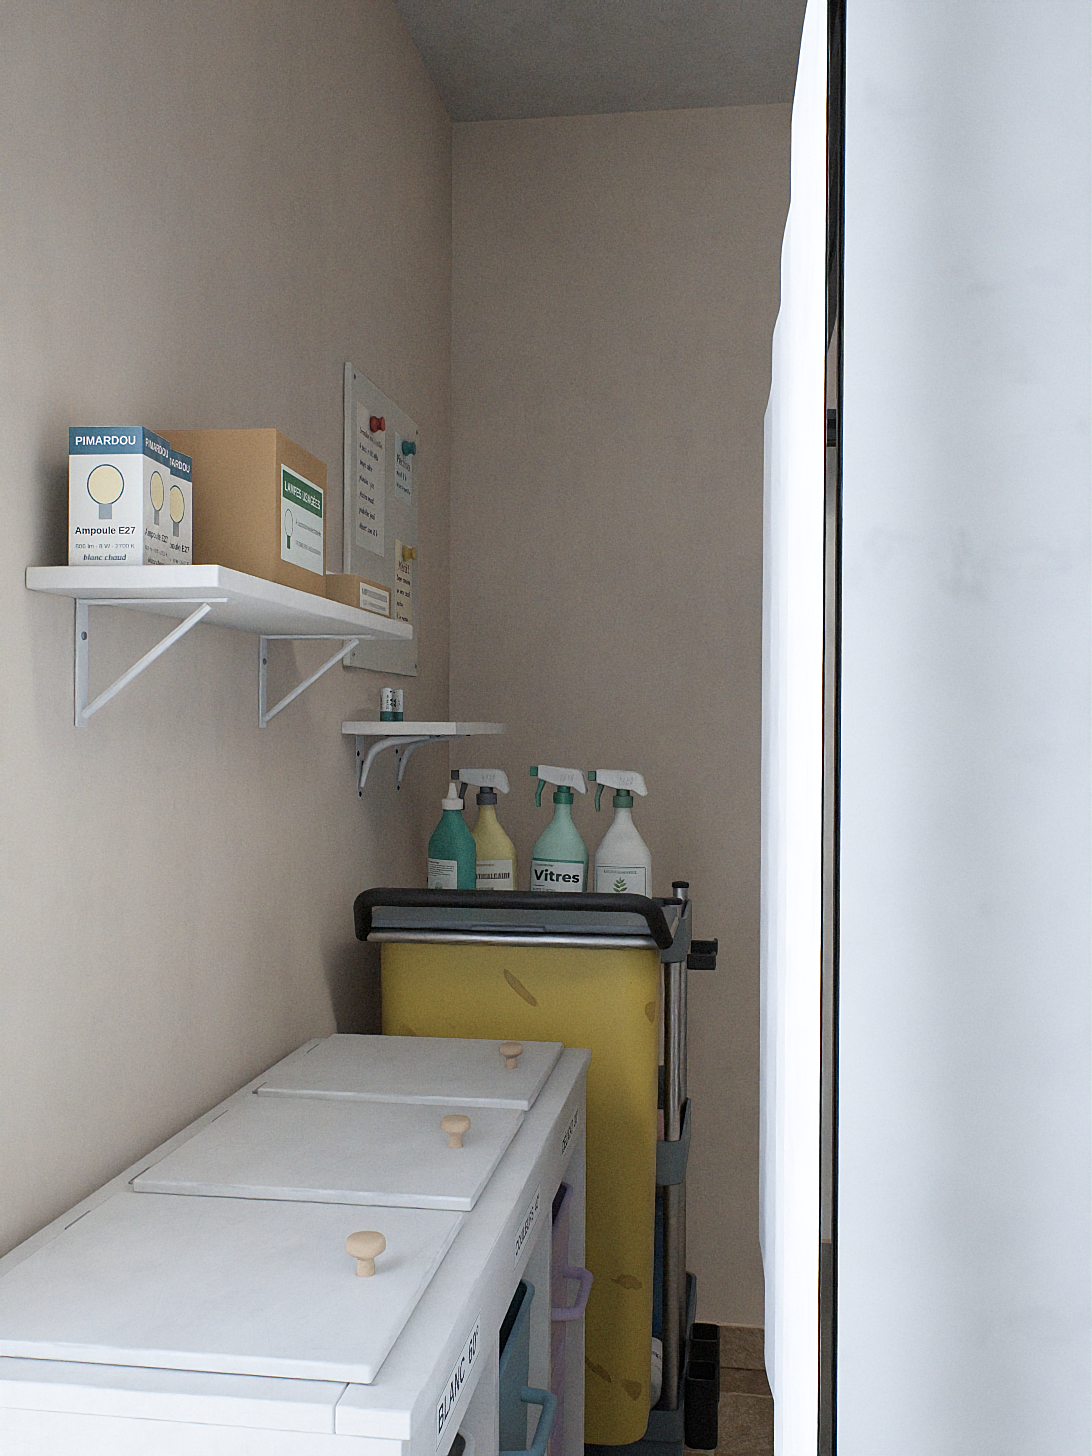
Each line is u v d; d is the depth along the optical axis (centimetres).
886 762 43.4
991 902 43.2
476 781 220.9
